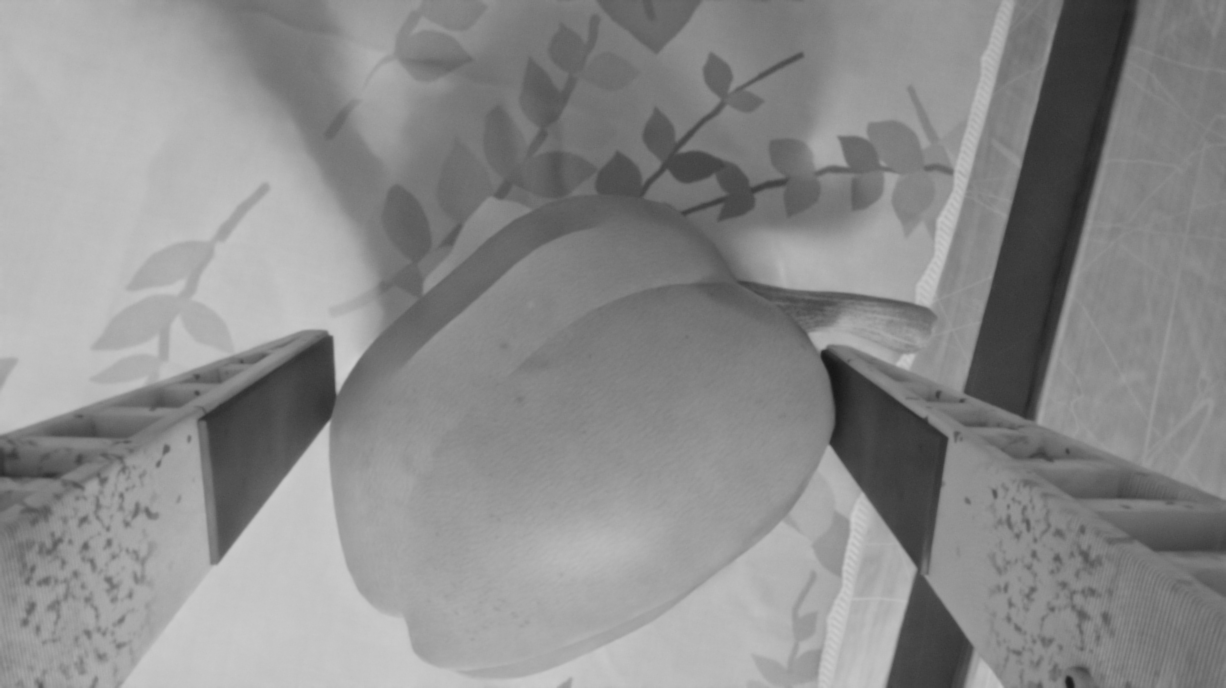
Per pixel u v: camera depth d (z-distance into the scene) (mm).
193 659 179
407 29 186
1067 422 194
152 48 182
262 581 181
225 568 180
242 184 183
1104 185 196
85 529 67
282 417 110
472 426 116
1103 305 195
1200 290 197
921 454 96
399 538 118
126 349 180
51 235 180
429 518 115
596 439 112
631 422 112
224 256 182
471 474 113
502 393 116
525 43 187
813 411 119
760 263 190
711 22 190
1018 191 201
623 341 116
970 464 86
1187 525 71
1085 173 202
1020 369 200
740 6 191
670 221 130
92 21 181
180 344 181
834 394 129
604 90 188
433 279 185
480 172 186
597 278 121
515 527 111
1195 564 60
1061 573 70
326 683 181
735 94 190
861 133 192
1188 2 199
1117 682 62
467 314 120
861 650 190
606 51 189
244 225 183
